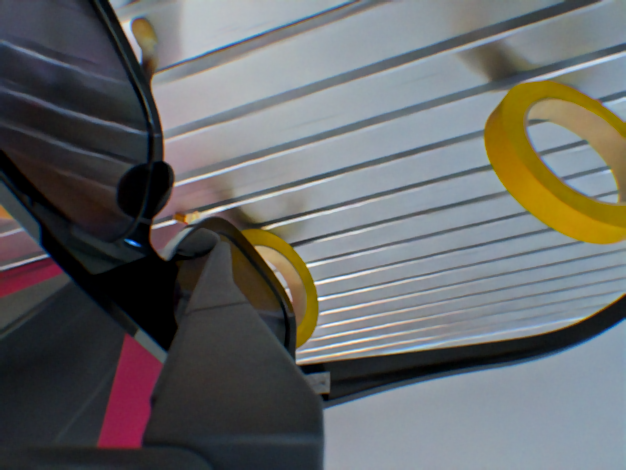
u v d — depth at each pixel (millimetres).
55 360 93
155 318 114
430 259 517
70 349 98
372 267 532
